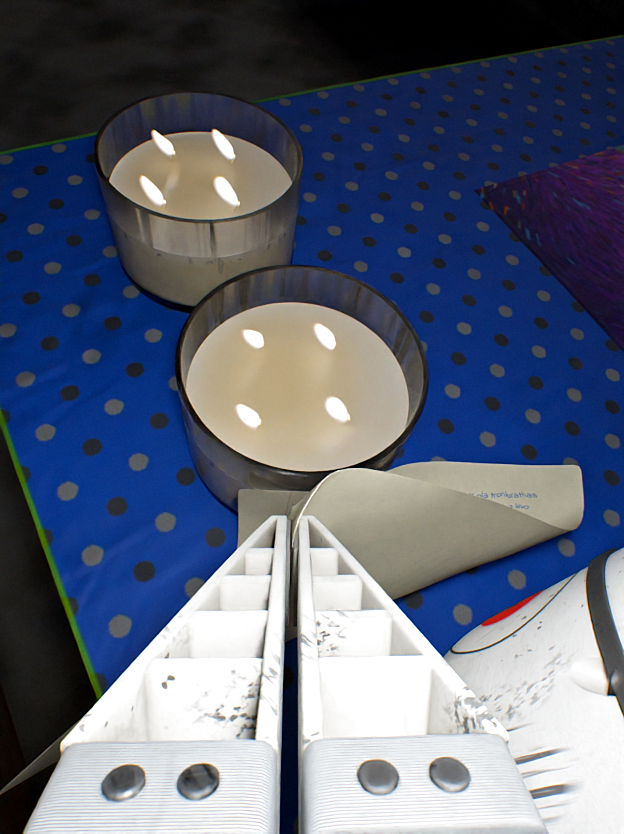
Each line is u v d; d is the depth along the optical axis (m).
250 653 0.094
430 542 0.247
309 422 0.347
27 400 0.399
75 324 0.435
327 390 0.360
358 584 0.109
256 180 0.446
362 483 0.169
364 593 0.107
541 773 0.117
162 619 0.342
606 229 0.587
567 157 0.642
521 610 0.161
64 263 0.462
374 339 0.385
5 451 1.212
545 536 0.276
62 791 0.056
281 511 0.335
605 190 0.620
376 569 0.258
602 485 0.434
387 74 2.148
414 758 0.062
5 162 0.509
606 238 0.579
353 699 0.081
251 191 0.439
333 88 0.640
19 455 0.378
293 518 0.150
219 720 0.080
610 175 0.636
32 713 0.988
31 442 0.384
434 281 0.513
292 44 2.156
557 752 0.117
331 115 0.614
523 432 0.447
